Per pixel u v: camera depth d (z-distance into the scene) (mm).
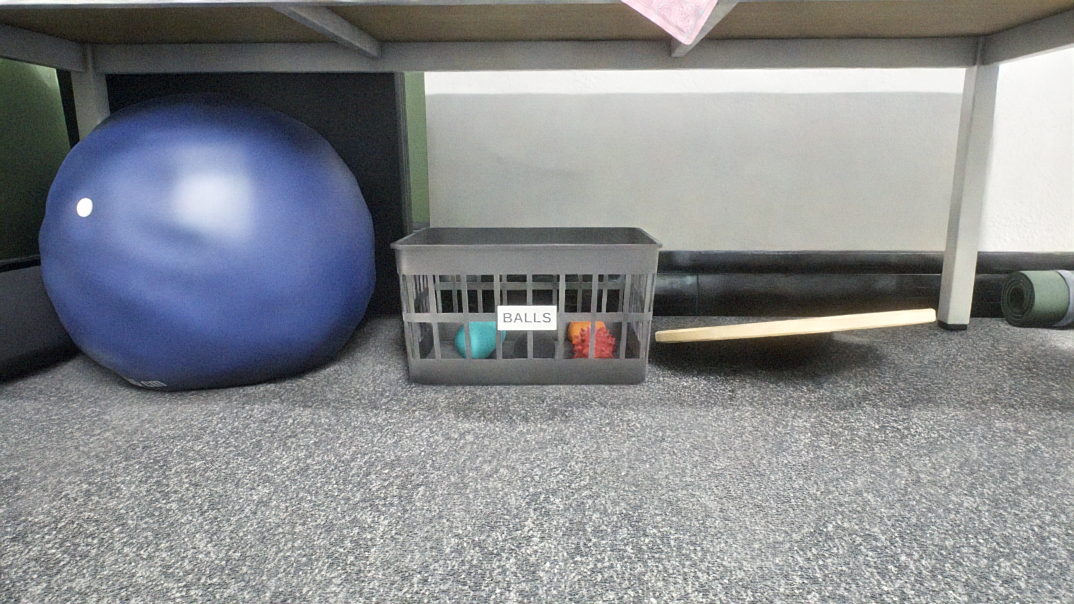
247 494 660
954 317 1301
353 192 1020
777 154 1381
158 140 857
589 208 1415
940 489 667
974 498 649
